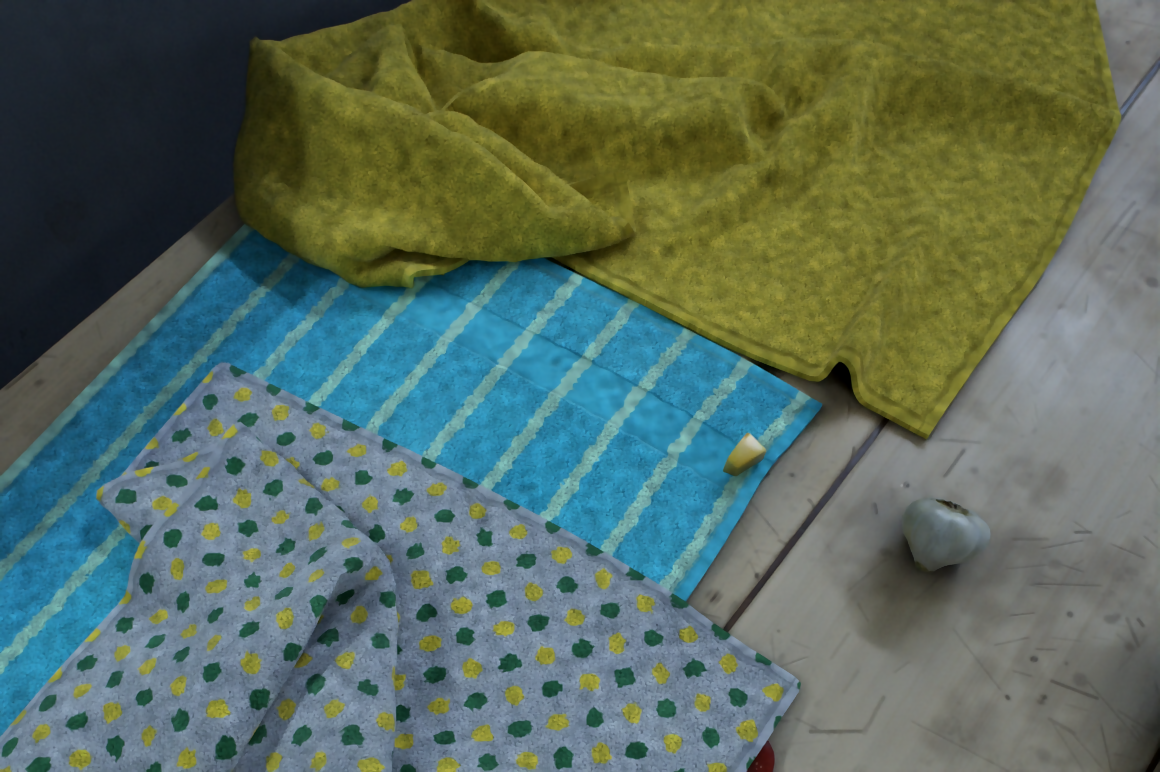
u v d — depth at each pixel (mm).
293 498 473
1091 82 604
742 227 560
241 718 415
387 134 516
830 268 551
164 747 415
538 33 586
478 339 531
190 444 501
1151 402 524
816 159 573
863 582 484
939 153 584
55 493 495
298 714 425
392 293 542
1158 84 610
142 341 530
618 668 456
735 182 554
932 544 457
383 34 553
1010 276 549
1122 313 546
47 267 662
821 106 569
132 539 485
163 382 520
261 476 479
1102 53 613
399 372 522
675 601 469
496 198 524
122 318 541
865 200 570
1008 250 556
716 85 567
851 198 569
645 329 534
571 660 457
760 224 563
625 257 552
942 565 474
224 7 661
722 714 450
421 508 487
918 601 480
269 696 421
